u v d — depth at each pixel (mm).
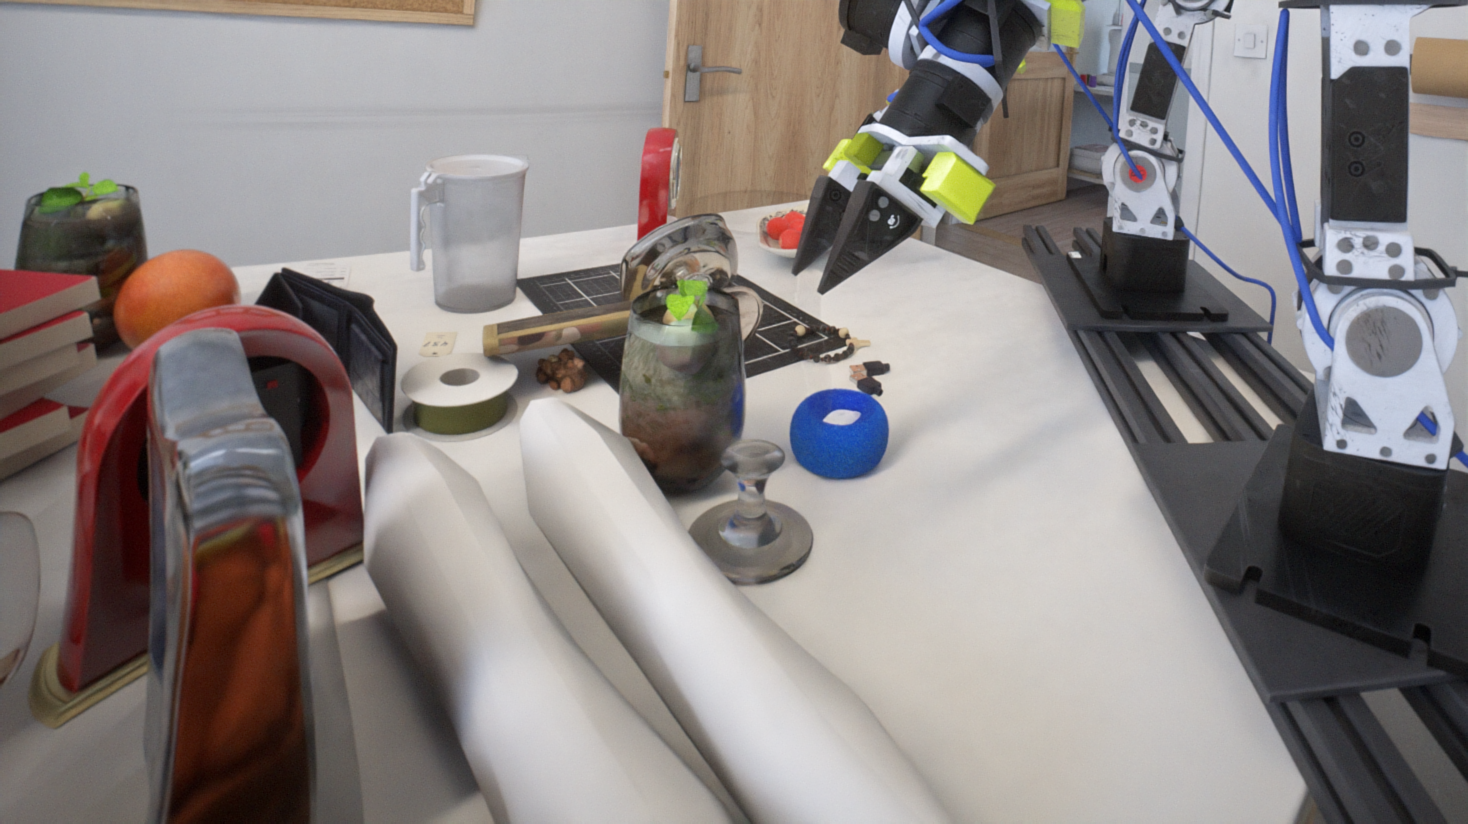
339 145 1466
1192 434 538
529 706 210
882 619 338
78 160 1112
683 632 260
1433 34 1568
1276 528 360
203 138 1270
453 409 442
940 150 375
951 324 730
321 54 1438
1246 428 494
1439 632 276
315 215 1428
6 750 215
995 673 307
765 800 199
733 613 271
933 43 427
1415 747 1001
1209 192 1909
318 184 1434
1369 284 341
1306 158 1745
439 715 244
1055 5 452
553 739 199
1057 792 244
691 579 286
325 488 305
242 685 172
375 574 281
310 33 1421
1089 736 272
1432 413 379
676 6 1900
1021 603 356
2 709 225
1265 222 1801
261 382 288
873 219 370
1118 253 735
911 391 587
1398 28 351
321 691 241
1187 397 582
